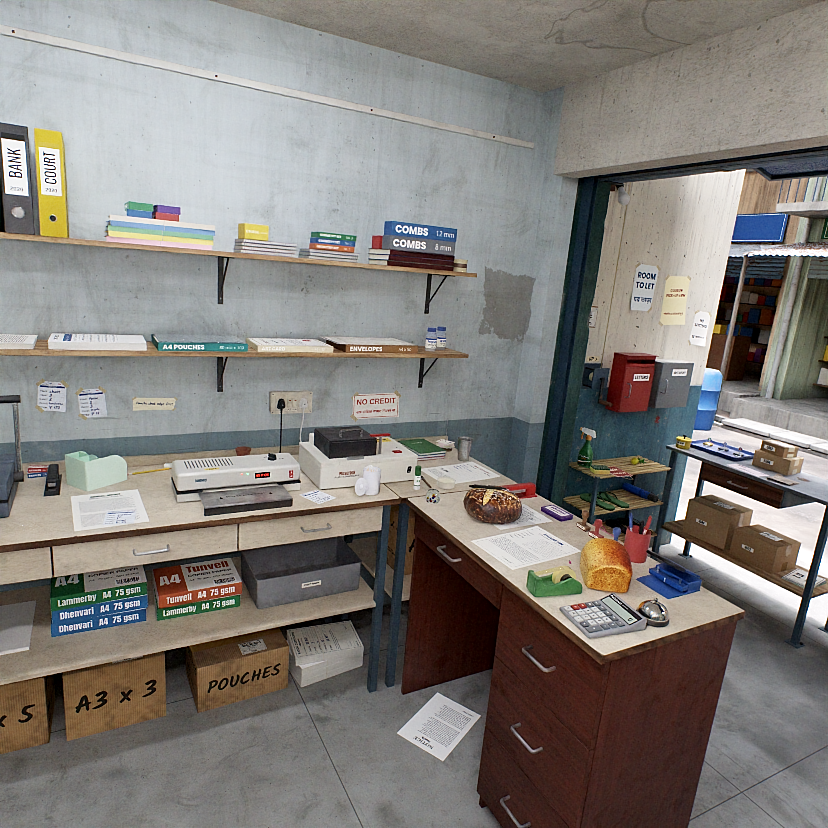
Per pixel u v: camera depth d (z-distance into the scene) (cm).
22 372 214.0
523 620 172.8
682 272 360.1
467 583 251.5
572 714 156.1
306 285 254.0
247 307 244.9
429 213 272.1
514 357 315.4
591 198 290.1
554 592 166.4
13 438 217.8
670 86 223.3
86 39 198.7
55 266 210.6
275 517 206.4
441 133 265.1
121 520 190.1
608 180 290.2
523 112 281.5
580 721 153.6
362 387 278.4
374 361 277.9
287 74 230.0
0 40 188.8
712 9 187.0
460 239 282.9
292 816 191.5
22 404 216.4
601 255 327.2
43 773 199.3
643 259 342.5
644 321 355.5
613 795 161.5
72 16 195.6
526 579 174.9
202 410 246.8
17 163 178.1
